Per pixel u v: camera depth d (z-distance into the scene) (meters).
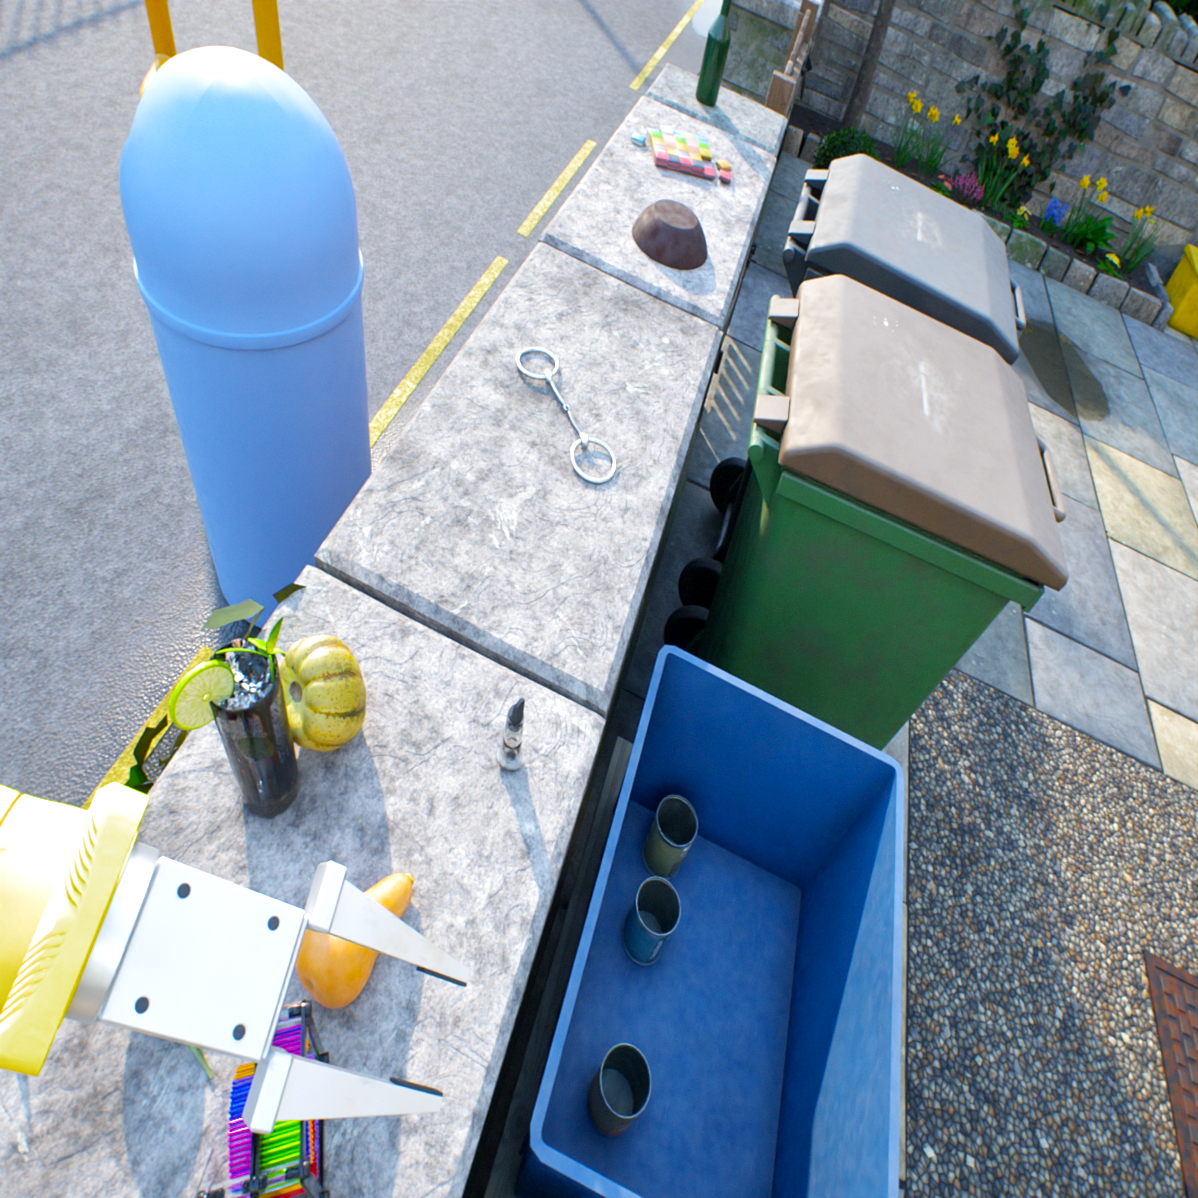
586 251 1.411
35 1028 0.262
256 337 1.367
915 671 1.323
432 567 0.903
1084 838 2.158
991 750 2.264
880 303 1.373
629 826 1.252
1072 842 2.139
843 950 1.008
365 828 0.706
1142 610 2.844
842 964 0.997
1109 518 3.158
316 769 0.726
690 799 1.220
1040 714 2.401
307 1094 0.369
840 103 4.879
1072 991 1.872
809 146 4.601
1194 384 4.172
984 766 2.222
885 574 1.207
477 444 1.041
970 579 1.150
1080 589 2.826
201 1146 0.545
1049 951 1.921
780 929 1.212
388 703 0.788
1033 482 1.192
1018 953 1.897
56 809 0.322
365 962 0.595
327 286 1.418
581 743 0.816
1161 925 2.049
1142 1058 1.814
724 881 1.236
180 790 0.687
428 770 0.756
